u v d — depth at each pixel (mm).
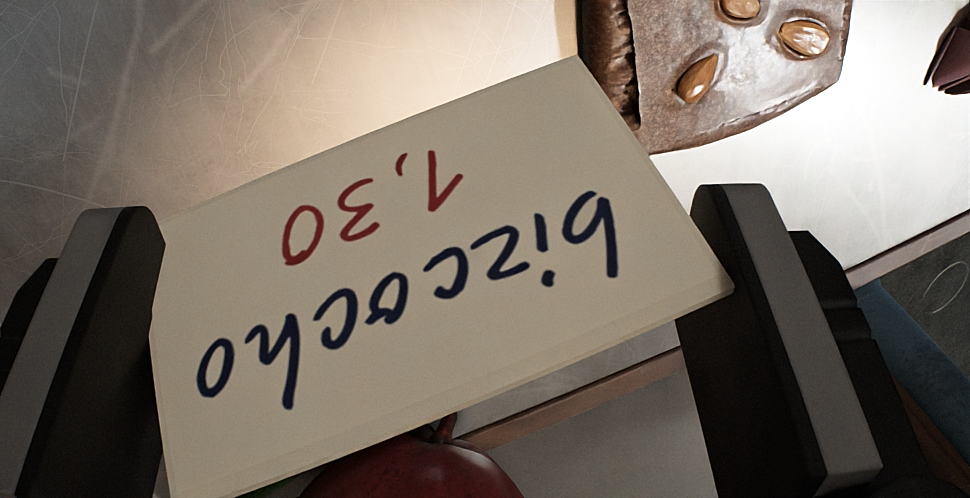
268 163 237
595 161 81
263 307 77
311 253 80
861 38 283
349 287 77
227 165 232
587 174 80
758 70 255
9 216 215
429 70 235
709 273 71
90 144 212
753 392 66
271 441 69
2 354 67
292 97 226
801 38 249
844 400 58
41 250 226
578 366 349
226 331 76
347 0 213
